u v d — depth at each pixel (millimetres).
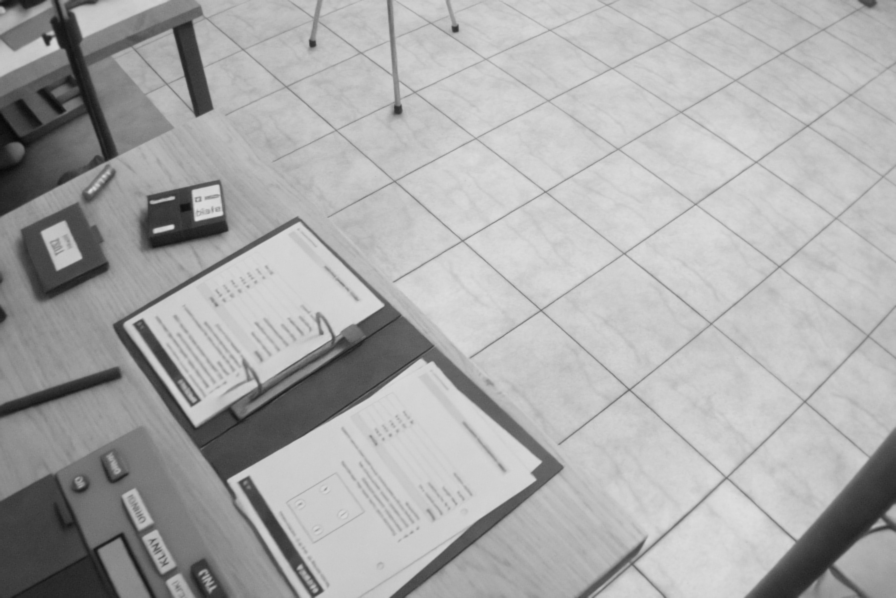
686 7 2901
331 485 656
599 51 2699
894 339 1896
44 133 2069
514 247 2115
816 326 1929
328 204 2231
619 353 1893
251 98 2557
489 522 635
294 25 2838
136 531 585
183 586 553
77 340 760
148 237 848
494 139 2397
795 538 1574
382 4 2916
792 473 1672
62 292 799
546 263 2078
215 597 546
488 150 2365
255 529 635
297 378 722
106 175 898
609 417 1781
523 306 1989
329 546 621
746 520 1607
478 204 2220
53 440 687
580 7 2889
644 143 2381
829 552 347
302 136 2424
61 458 675
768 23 2842
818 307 1968
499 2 2913
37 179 1953
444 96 2538
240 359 736
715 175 2289
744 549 1566
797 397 1798
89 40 1480
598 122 2446
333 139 2411
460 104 2510
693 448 1725
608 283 2032
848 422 1748
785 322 1940
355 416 698
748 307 1973
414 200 2234
